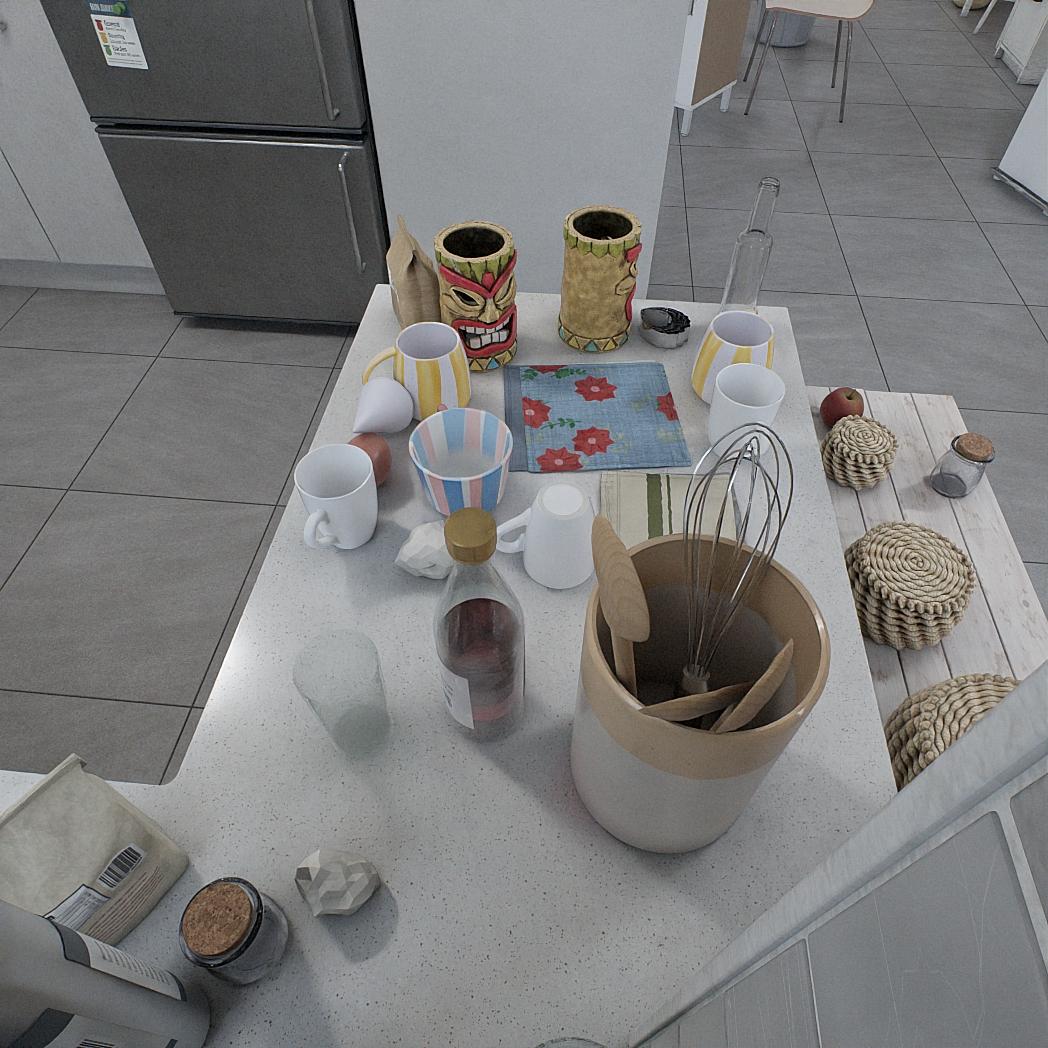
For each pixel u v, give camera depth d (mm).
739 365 863
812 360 2437
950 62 4192
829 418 1108
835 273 2776
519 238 2117
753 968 245
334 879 550
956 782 126
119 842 509
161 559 1896
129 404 2280
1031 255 2865
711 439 891
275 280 2327
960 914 124
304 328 2537
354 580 782
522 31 1716
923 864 137
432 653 726
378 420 855
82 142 2205
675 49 1715
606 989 545
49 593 1827
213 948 487
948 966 126
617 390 978
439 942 564
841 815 627
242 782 643
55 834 479
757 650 574
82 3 1775
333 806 630
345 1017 533
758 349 884
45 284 2677
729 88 3647
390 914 577
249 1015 534
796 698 507
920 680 858
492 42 1740
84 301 2635
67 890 484
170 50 1838
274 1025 530
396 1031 528
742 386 882
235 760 655
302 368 2398
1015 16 4052
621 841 613
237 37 1801
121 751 1568
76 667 1696
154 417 2243
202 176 2084
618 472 880
